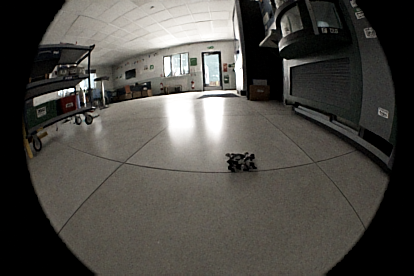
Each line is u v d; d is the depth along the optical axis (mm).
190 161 379
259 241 125
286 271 55
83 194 172
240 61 1779
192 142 515
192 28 3907
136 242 115
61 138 553
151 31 3508
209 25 3724
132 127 774
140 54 5870
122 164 348
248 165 339
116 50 4152
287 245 100
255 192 237
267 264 80
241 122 750
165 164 363
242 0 1331
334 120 426
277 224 148
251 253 107
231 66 5763
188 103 1793
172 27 3576
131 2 1540
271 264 78
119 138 578
